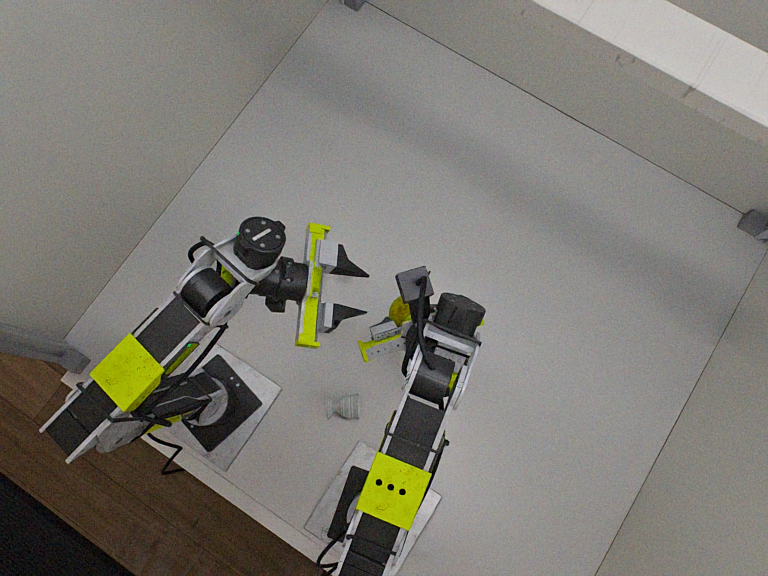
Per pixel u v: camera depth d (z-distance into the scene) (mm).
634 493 1173
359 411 1207
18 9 749
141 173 1164
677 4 956
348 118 1362
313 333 832
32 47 796
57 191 989
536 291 1267
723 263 1280
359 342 858
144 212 1249
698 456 1043
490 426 1203
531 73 1309
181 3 998
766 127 276
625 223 1301
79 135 961
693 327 1248
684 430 1149
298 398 1217
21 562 1962
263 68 1347
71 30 836
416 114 1364
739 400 1026
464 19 1283
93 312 1260
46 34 804
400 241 1294
